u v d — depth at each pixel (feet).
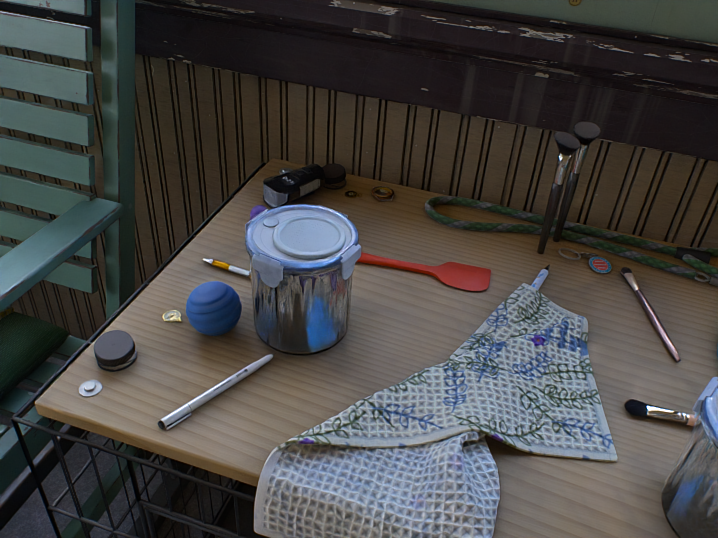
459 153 3.378
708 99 2.782
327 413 2.157
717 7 2.597
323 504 1.900
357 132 3.494
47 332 3.352
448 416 2.105
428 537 1.820
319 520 1.904
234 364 2.307
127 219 3.376
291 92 3.484
